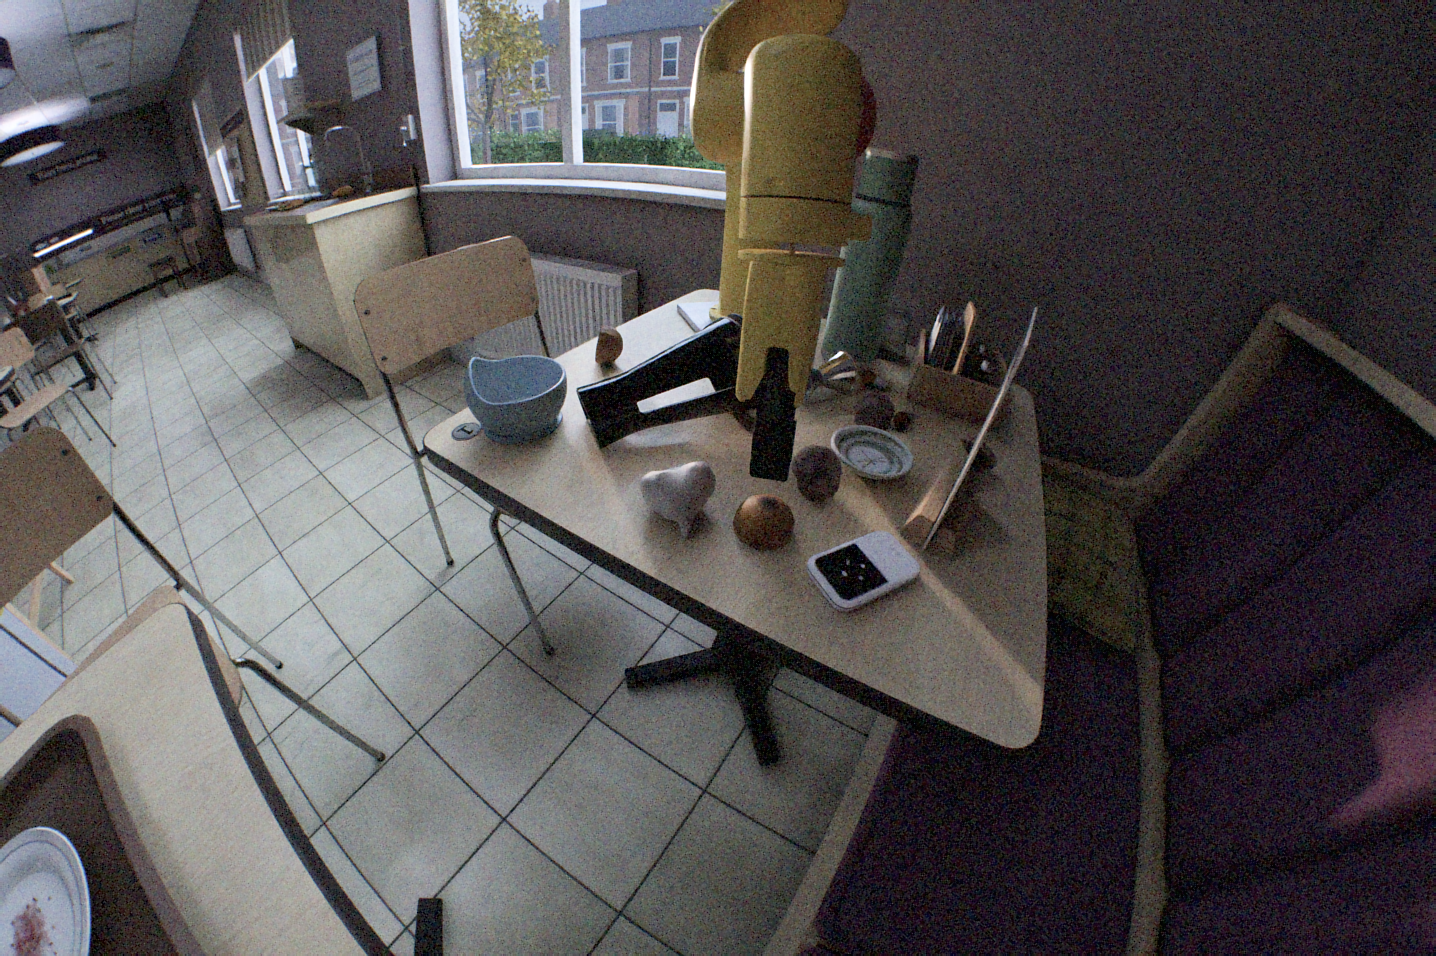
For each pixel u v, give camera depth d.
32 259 2.964
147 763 0.197
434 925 0.591
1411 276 0.256
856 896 0.408
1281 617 0.368
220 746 0.225
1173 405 0.746
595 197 1.280
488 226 1.592
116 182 3.655
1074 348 0.829
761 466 0.364
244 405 1.899
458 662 1.045
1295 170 0.378
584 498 0.447
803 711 1.015
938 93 0.696
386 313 0.797
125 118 3.288
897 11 0.630
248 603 1.073
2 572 0.320
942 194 0.816
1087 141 0.596
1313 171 0.355
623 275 1.305
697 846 0.785
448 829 0.756
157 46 2.078
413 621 1.116
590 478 0.469
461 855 0.722
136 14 1.412
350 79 1.447
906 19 0.632
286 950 0.148
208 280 4.386
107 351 2.719
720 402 0.512
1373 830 0.141
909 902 0.394
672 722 0.984
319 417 1.820
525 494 0.446
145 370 2.305
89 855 0.133
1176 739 0.458
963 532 0.438
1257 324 0.557
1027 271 0.806
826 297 1.104
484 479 0.459
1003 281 0.847
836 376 0.591
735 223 0.648
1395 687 0.177
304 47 1.502
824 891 0.461
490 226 1.586
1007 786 0.487
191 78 2.575
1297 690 0.305
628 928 0.660
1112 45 0.467
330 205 1.437
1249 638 0.409
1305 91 0.294
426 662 1.033
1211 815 0.324
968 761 0.514
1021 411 0.650
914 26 0.634
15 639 0.421
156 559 0.581
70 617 0.874
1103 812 0.437
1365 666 0.226
